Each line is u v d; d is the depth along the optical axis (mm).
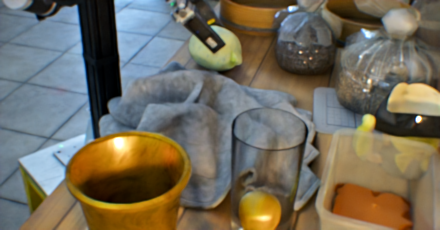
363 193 592
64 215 564
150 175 528
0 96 2544
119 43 3119
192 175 611
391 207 573
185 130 634
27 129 2302
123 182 531
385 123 604
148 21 3433
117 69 1178
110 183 523
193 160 620
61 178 1281
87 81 1201
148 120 616
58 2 834
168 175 511
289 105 719
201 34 799
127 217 437
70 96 2562
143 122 619
